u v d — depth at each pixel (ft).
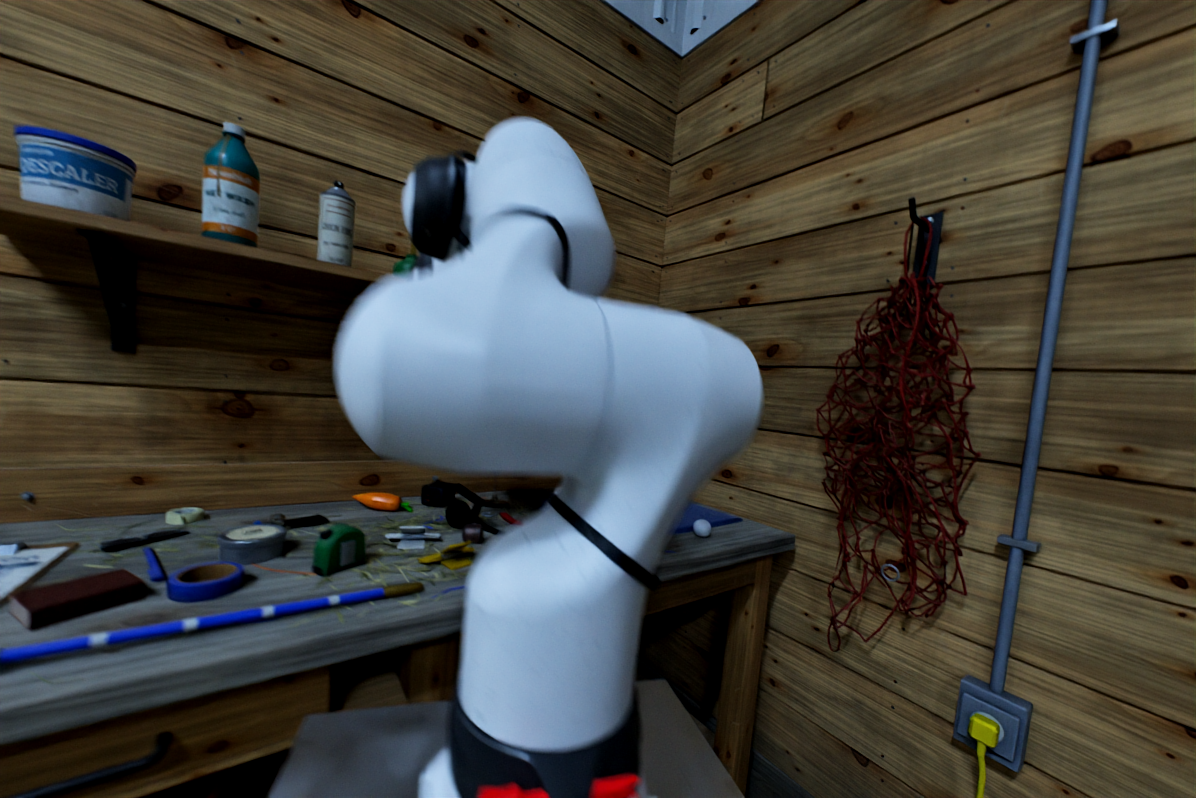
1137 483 2.505
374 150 3.660
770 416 4.305
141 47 2.856
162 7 2.904
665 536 0.871
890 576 3.438
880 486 3.516
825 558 3.838
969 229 3.126
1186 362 2.366
